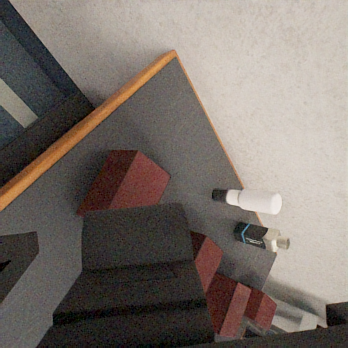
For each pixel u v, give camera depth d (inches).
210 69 14.83
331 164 15.08
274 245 15.43
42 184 8.86
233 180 17.06
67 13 18.00
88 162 9.97
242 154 18.90
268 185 19.95
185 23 13.52
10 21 22.62
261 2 10.82
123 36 16.68
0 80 23.78
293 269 28.94
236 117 16.50
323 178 16.25
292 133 14.99
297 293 33.88
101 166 10.36
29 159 19.34
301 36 10.93
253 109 15.26
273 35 11.54
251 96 14.65
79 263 9.98
